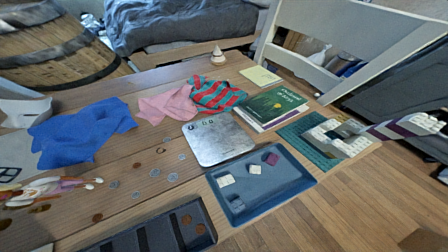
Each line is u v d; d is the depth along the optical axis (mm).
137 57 1200
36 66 562
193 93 312
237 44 1543
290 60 375
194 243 190
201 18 1139
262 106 292
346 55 1019
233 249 686
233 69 447
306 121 308
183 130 287
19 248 193
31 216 215
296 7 287
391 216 756
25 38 492
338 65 1094
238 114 312
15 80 608
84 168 259
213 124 295
